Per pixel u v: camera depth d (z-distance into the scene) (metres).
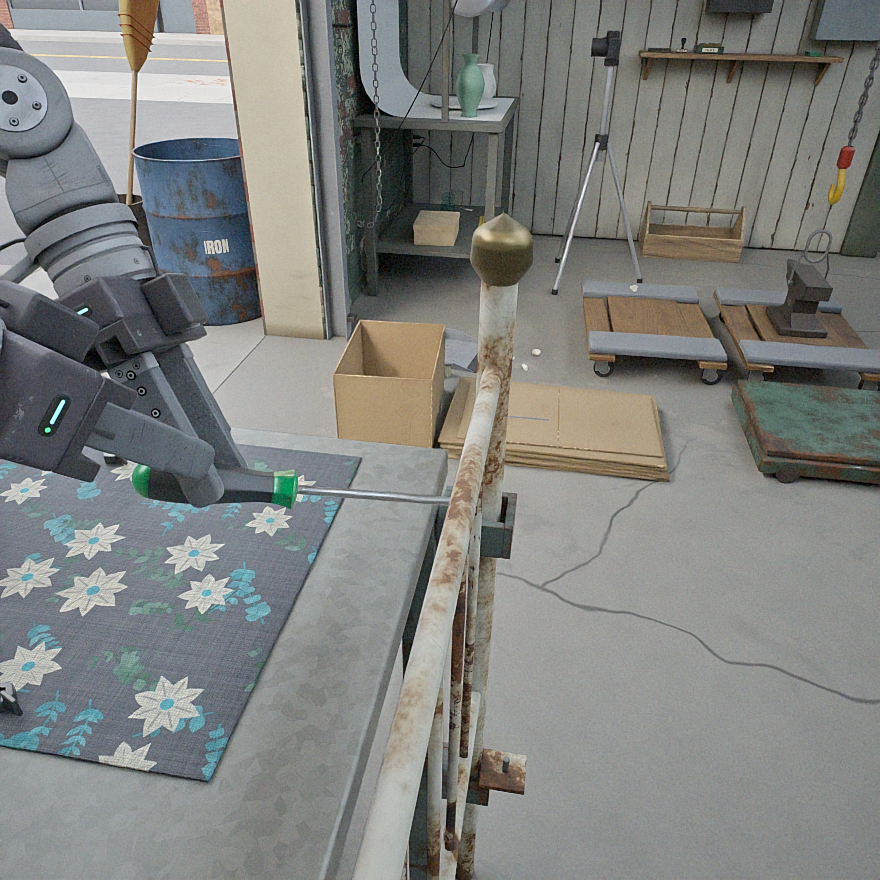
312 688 0.450
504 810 1.194
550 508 1.896
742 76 3.448
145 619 0.494
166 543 0.562
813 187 3.659
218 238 2.703
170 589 0.519
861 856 1.138
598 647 1.495
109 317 0.414
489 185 2.845
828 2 3.149
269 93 2.322
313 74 2.313
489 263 0.548
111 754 0.407
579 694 1.394
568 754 1.283
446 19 2.541
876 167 3.536
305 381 2.490
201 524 0.583
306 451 0.677
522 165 3.840
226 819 0.379
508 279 0.557
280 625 0.492
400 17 3.430
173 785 0.394
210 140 2.933
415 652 0.343
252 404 2.347
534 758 1.276
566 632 1.529
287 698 0.444
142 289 0.449
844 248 3.768
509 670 1.441
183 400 0.501
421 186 3.991
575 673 1.437
